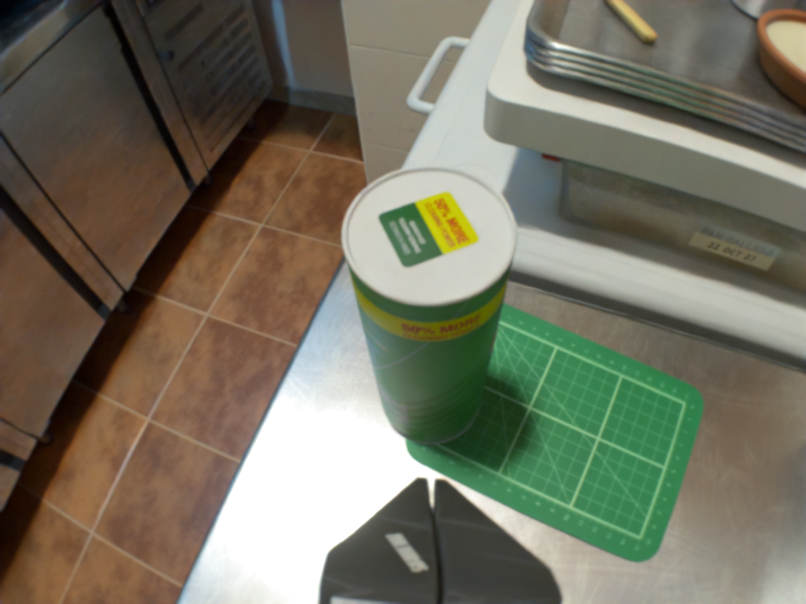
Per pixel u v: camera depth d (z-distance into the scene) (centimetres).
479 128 51.5
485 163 49.0
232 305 145.8
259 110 188.2
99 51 97.1
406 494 15.1
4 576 106.9
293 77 177.7
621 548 29.7
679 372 35.7
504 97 33.9
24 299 98.0
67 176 100.7
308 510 32.1
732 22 36.7
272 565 30.4
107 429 128.0
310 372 37.0
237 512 32.1
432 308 18.7
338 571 10.8
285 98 188.5
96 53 96.5
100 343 141.2
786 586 27.4
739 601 27.3
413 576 10.9
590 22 35.8
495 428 34.1
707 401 34.5
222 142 152.1
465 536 12.9
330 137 178.4
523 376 35.9
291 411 35.5
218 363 137.0
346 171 169.7
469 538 12.8
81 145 101.8
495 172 48.4
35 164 91.4
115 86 105.3
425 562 11.5
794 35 32.4
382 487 32.8
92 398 132.6
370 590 10.4
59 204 100.9
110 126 108.2
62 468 122.4
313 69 171.7
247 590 29.6
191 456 124.3
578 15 36.3
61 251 105.2
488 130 37.1
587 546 30.2
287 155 174.9
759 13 36.3
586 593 28.8
